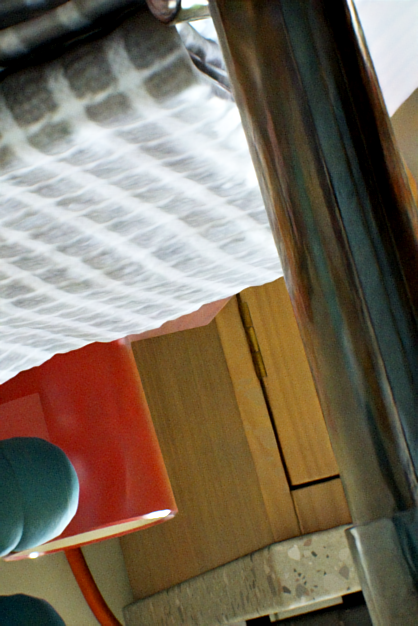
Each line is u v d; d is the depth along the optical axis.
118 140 0.298
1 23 0.290
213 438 1.120
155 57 0.279
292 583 0.989
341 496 1.038
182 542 1.288
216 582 1.148
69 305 0.382
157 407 1.272
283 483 1.033
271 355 1.051
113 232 0.345
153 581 1.439
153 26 0.279
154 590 1.443
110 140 0.297
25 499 0.167
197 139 0.305
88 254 0.352
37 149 0.290
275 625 1.274
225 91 0.296
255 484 1.040
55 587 1.557
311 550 0.996
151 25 0.279
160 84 0.280
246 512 1.076
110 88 0.281
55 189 0.313
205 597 1.193
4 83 0.286
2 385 0.721
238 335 1.051
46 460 0.169
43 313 0.384
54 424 0.712
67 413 0.713
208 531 1.193
